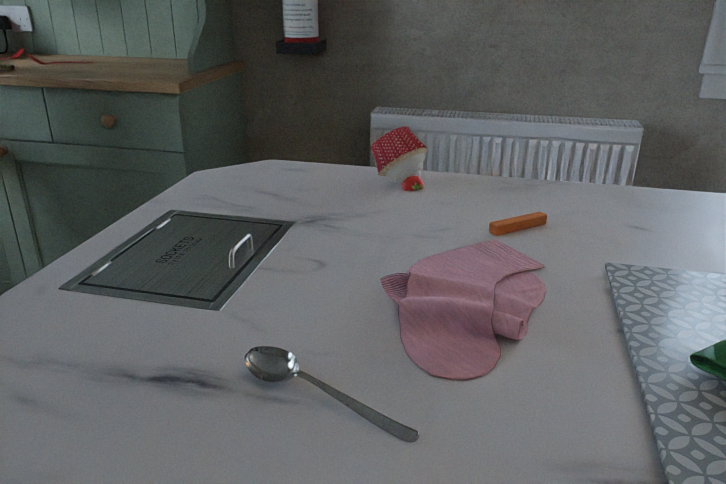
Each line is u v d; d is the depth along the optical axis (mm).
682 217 680
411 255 590
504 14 1804
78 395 398
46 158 1863
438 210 699
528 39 1815
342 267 567
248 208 705
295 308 499
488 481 331
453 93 1932
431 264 566
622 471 338
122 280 541
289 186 776
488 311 450
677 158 1845
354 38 1939
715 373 394
